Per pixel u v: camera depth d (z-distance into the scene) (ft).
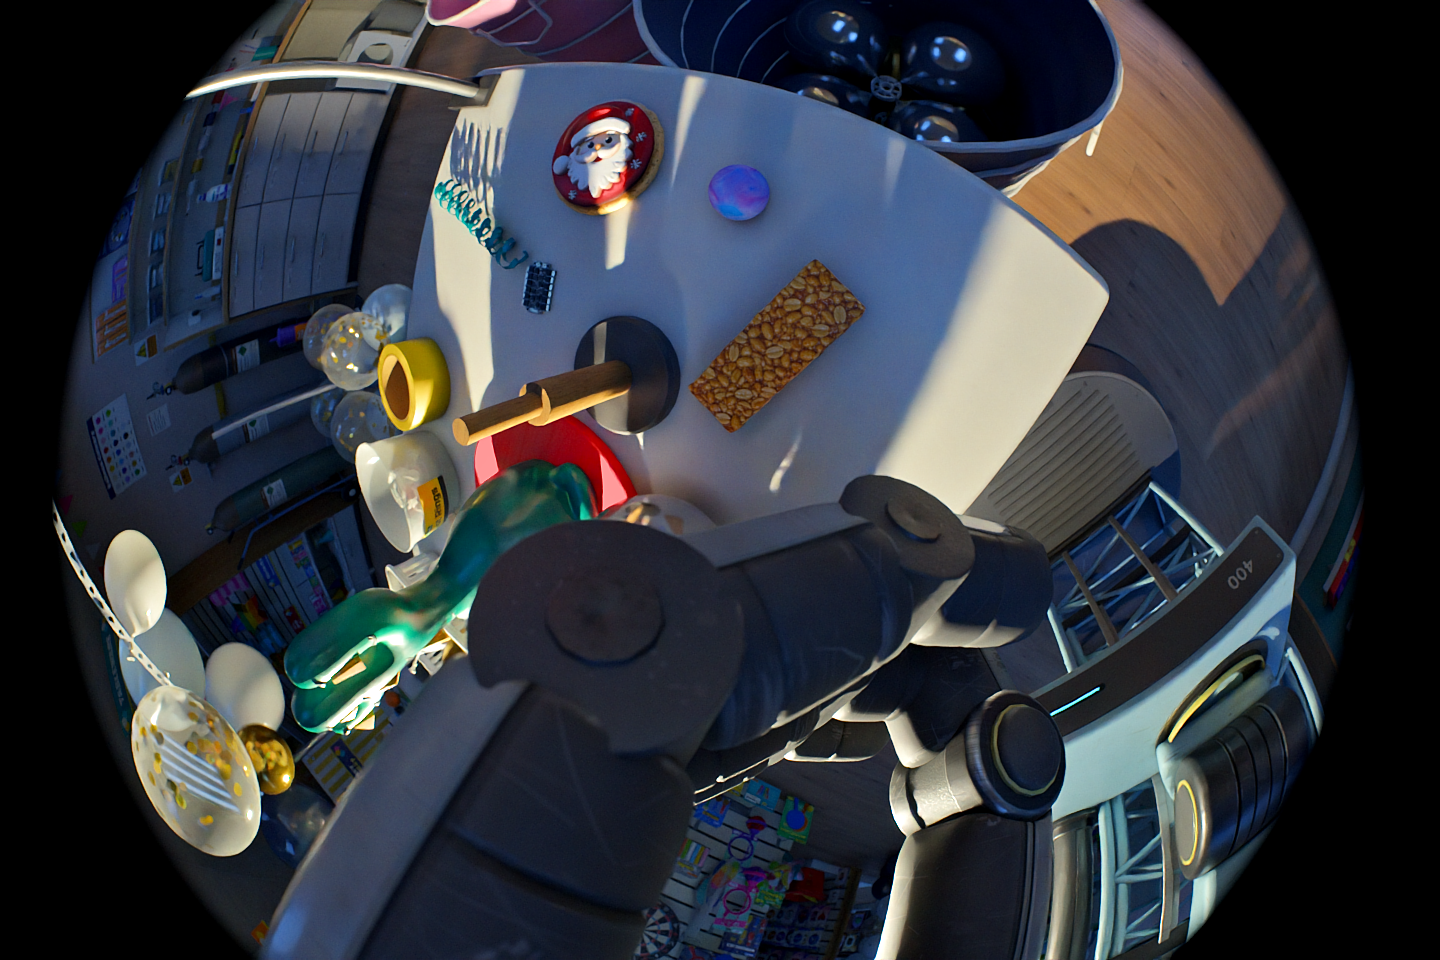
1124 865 0.352
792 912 6.674
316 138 2.234
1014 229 0.506
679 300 0.835
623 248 0.825
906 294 0.656
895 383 0.737
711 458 0.969
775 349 0.758
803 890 6.448
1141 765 0.546
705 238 0.753
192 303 2.181
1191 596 0.528
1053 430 1.715
